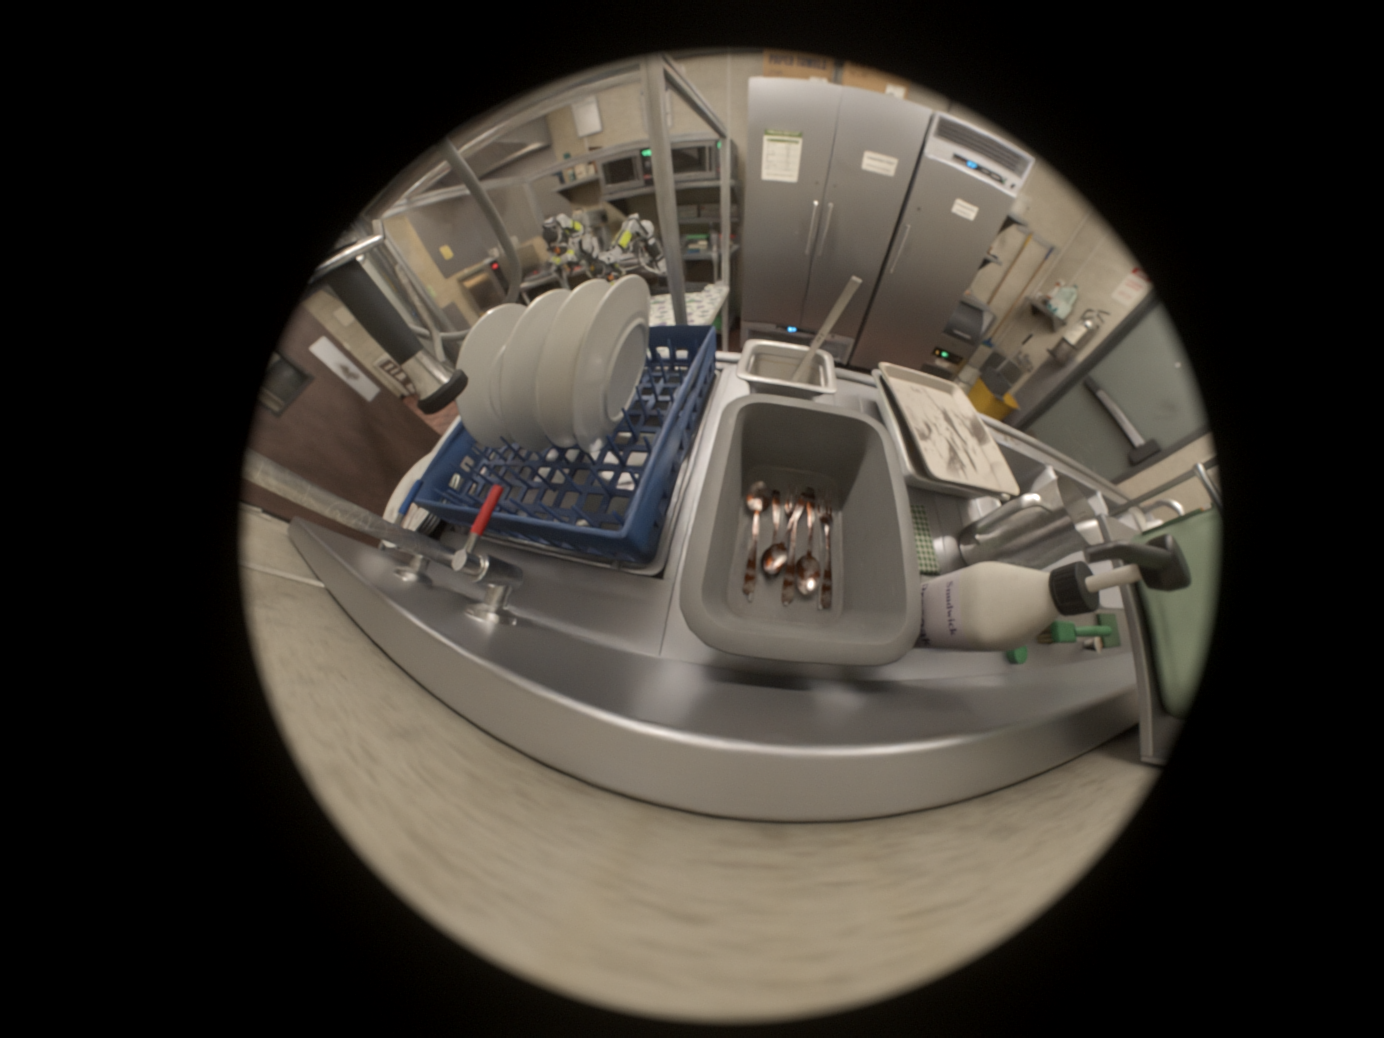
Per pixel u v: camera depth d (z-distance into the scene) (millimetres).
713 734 91
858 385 522
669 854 52
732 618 270
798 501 362
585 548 311
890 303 1280
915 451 438
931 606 208
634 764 80
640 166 755
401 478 883
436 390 150
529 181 483
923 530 357
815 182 699
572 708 89
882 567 252
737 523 361
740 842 62
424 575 221
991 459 351
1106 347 588
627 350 270
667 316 953
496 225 125
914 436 339
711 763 82
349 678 51
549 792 65
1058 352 907
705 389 446
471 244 1071
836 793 75
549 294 201
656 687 150
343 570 105
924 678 274
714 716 114
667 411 436
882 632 214
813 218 880
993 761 71
